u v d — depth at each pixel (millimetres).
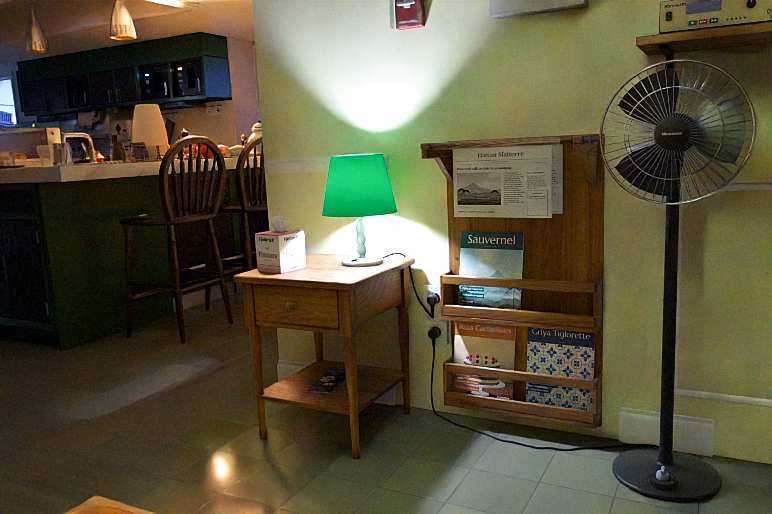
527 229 2039
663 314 1732
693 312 1872
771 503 1650
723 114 1571
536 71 1962
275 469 1947
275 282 1979
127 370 2924
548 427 2137
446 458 1966
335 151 2336
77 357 3152
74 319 3321
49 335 3369
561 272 2012
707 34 1530
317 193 2403
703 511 1629
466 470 1888
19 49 6813
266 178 2500
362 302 1979
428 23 2094
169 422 2328
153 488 1868
